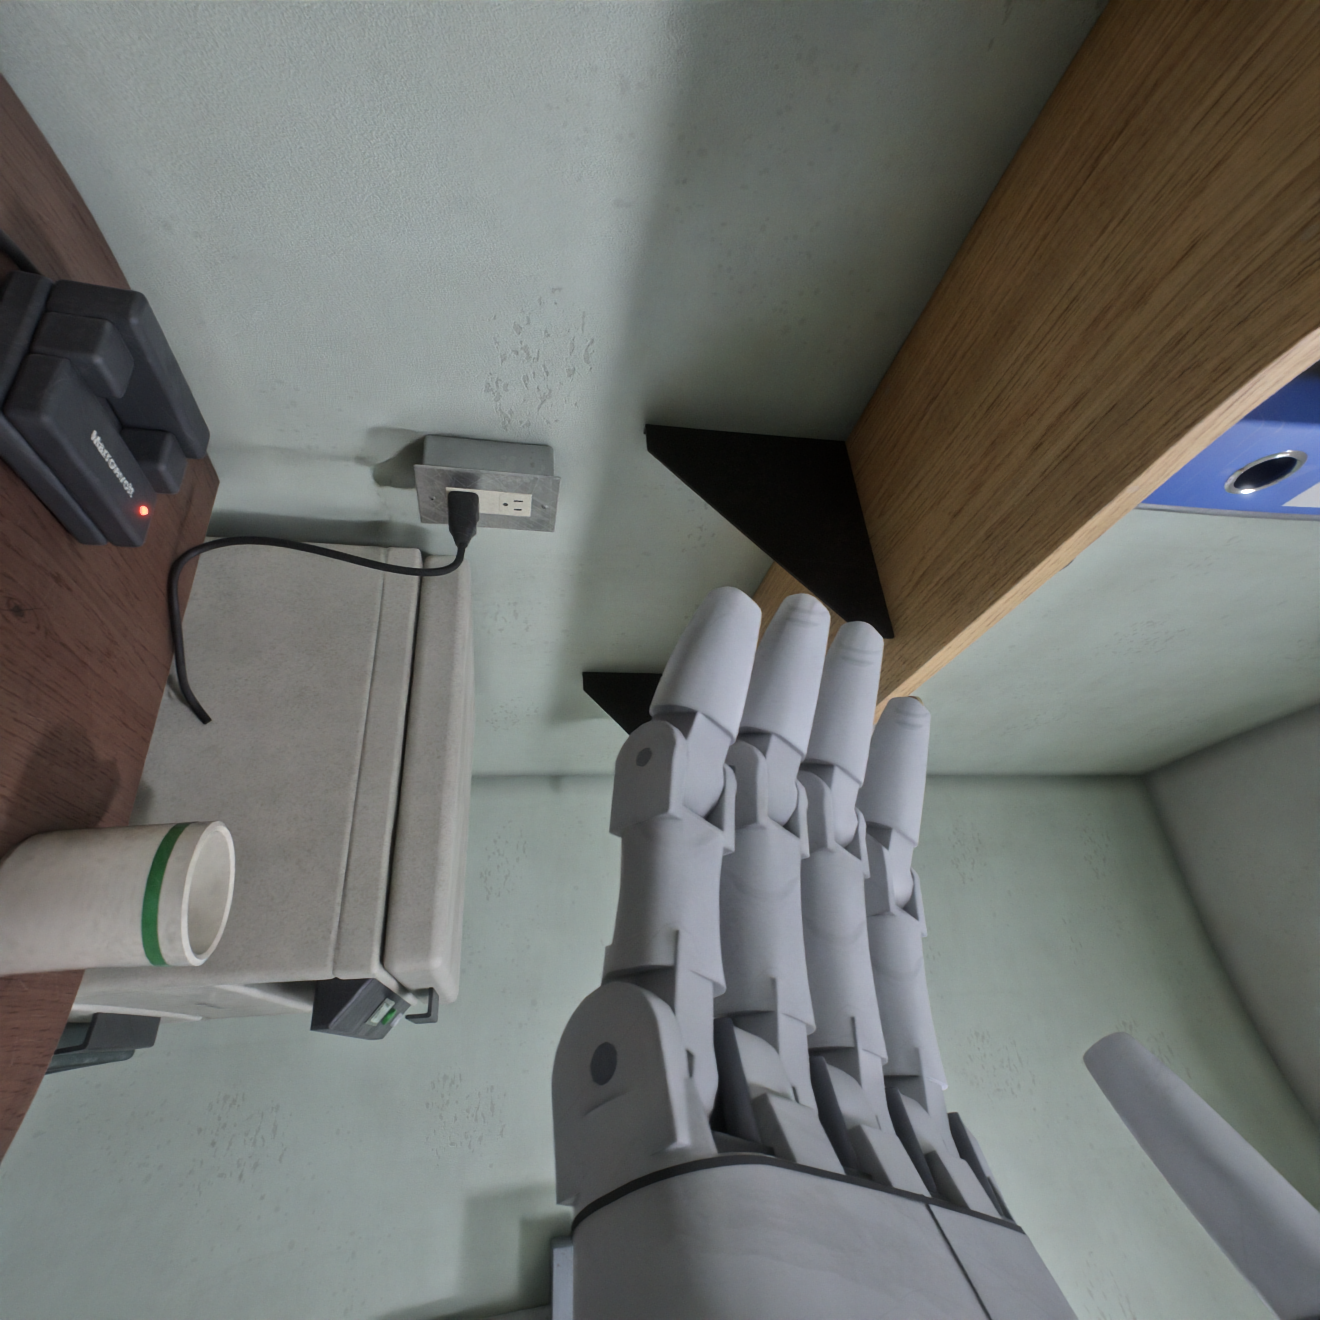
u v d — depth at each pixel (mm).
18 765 428
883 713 158
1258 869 1577
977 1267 86
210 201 491
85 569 486
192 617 692
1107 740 1595
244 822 615
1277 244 333
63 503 435
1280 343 326
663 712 111
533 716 1277
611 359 621
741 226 529
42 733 447
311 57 427
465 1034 1310
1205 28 382
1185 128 380
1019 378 484
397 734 675
